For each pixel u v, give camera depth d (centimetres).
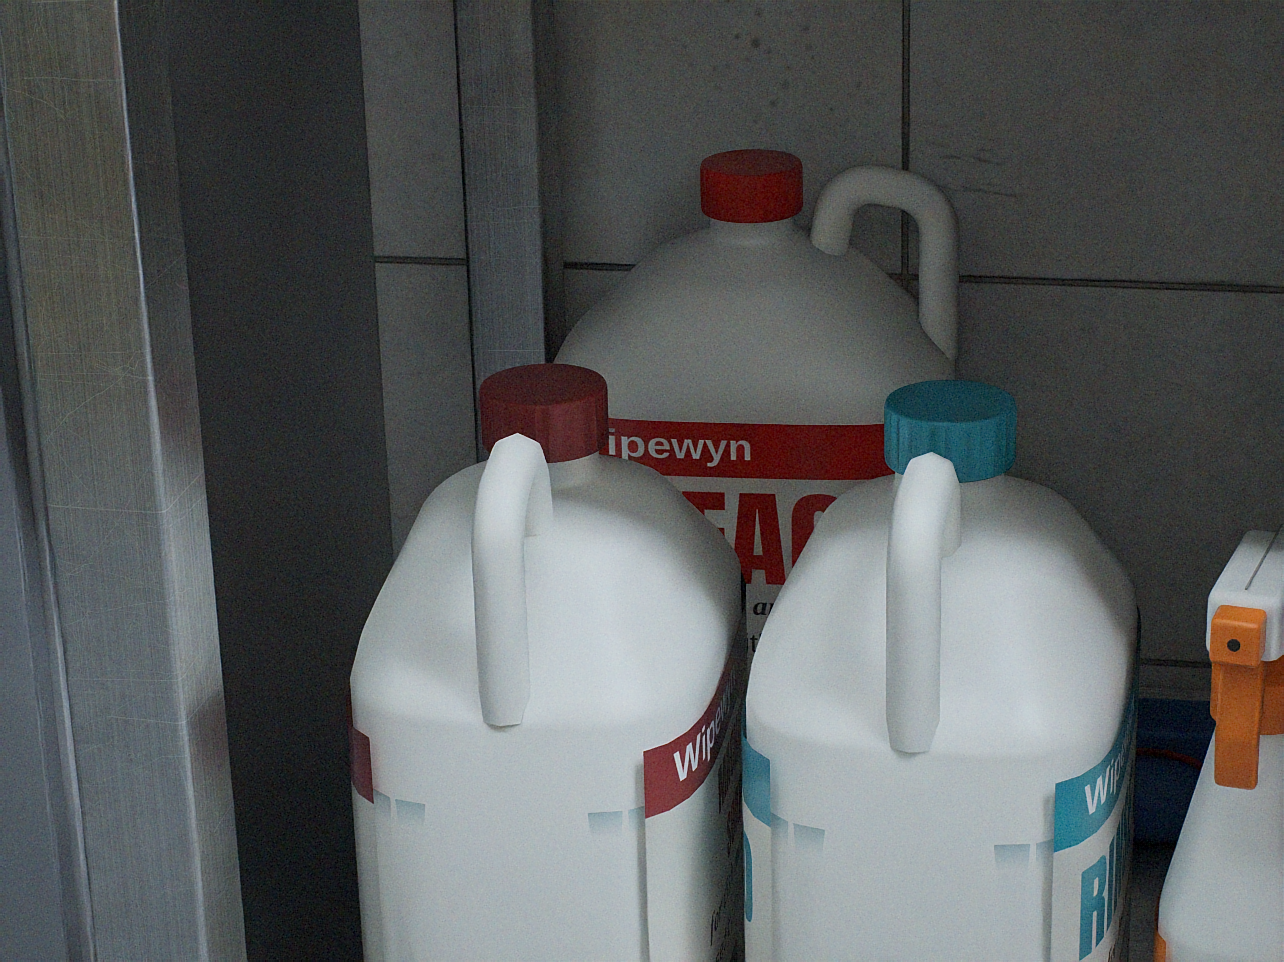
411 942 104.5
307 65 138.2
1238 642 94.3
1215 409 144.7
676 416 130.2
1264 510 146.1
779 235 131.9
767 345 129.4
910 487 96.4
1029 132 141.5
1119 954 106.5
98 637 94.8
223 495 129.6
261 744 136.4
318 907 146.3
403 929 104.4
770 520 131.2
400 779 102.2
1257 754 97.0
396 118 147.7
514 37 138.0
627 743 100.4
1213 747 101.4
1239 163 140.1
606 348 131.4
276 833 139.2
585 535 103.2
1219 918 100.1
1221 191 140.7
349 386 147.2
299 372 139.3
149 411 91.5
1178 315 143.4
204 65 124.6
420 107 147.2
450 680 101.2
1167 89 139.5
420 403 153.1
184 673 95.1
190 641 95.5
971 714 97.7
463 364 151.9
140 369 91.0
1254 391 144.0
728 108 144.1
